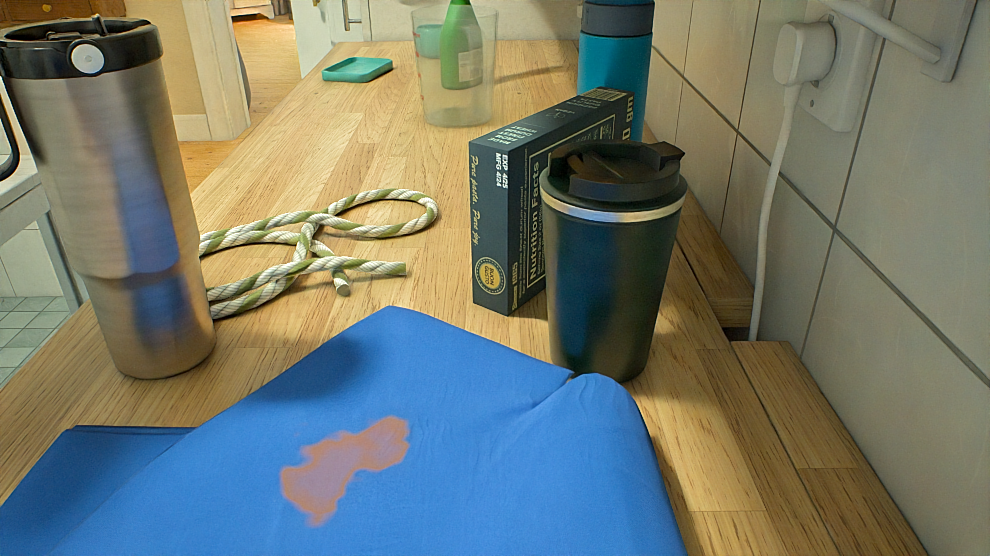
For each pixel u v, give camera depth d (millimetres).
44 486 373
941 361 337
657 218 396
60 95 365
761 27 559
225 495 359
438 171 813
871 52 396
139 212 409
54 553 331
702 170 719
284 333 520
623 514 300
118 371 481
